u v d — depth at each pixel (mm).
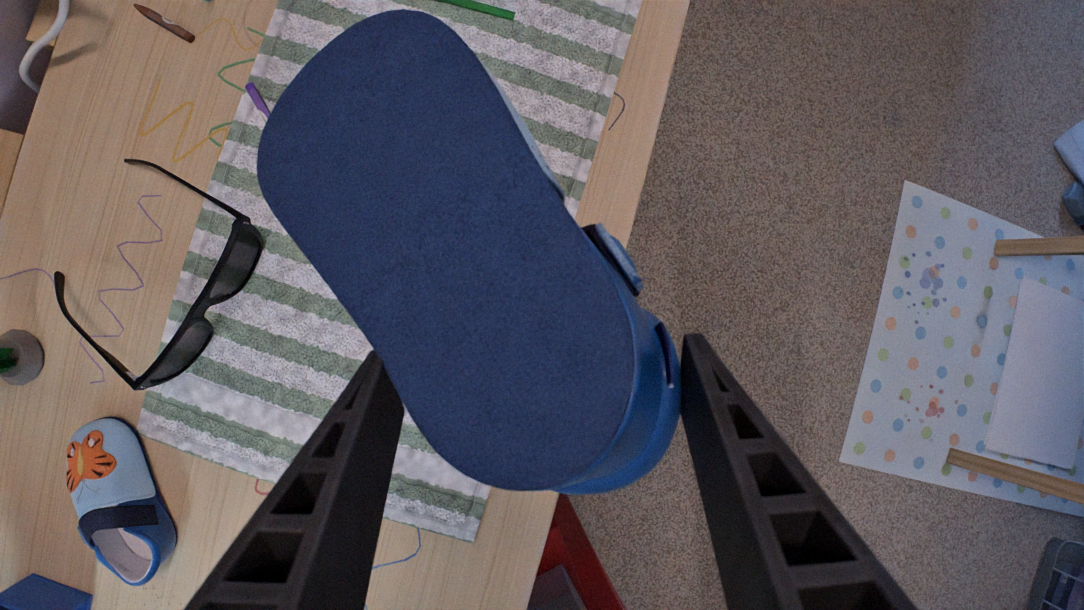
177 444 441
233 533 449
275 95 450
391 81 133
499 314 112
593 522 1106
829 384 1156
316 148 138
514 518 471
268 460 449
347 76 140
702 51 1132
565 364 105
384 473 116
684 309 1125
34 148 433
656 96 485
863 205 1166
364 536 102
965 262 1189
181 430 442
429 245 121
